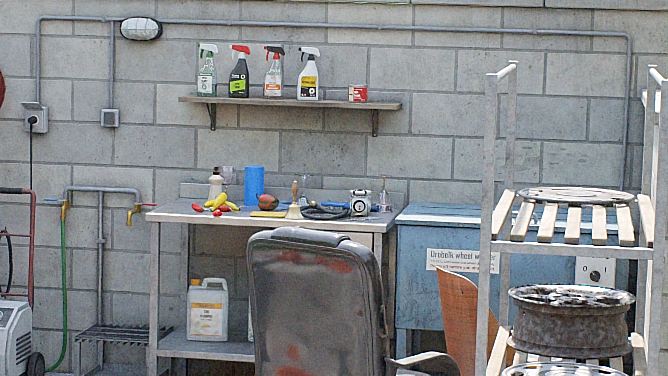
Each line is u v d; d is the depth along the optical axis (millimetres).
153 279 7071
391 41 7408
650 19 7214
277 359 5309
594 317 5183
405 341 6801
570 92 7304
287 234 5156
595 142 7314
